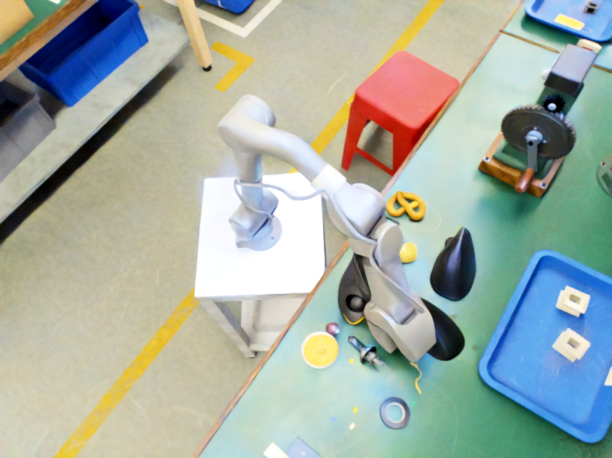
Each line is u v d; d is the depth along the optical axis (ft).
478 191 3.701
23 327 6.127
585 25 4.377
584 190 3.627
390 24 8.040
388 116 5.330
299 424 3.049
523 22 4.470
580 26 4.364
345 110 7.284
